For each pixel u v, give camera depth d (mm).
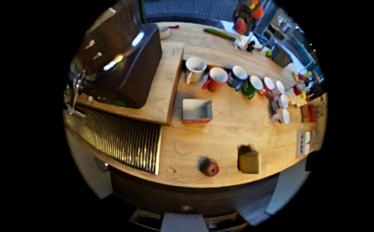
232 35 563
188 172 341
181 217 726
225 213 868
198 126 401
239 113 439
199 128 399
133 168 312
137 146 330
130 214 472
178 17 2162
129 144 326
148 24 202
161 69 310
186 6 1989
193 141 381
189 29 522
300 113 523
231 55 481
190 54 445
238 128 417
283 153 403
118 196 758
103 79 137
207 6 1950
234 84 438
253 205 939
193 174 341
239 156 380
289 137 439
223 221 712
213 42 498
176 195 972
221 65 446
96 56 90
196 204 946
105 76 138
